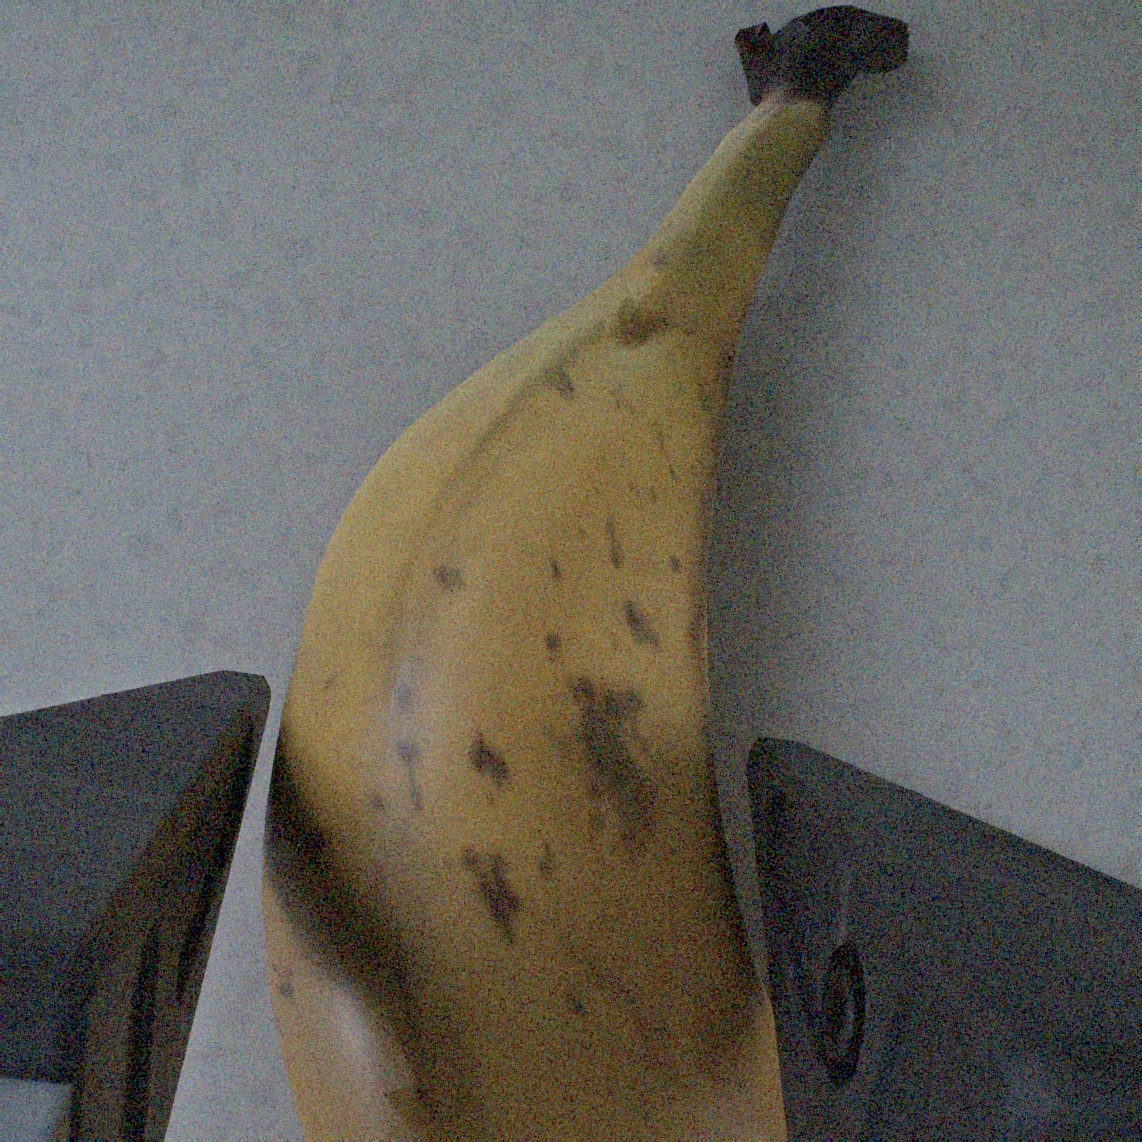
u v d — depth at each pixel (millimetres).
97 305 128
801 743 123
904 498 133
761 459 132
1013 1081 65
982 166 134
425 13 131
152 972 77
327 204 130
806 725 132
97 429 128
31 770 84
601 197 131
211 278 129
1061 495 134
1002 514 133
